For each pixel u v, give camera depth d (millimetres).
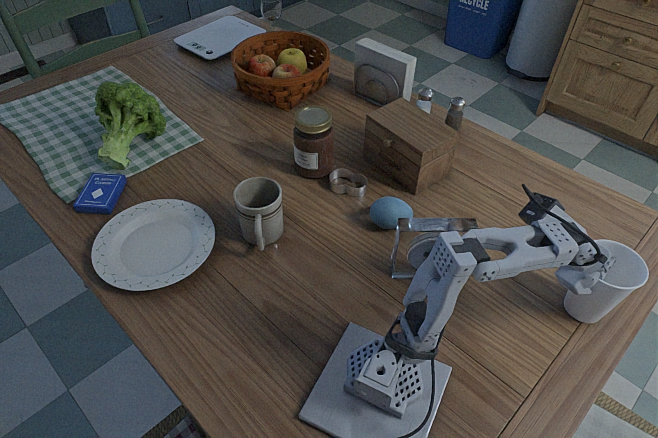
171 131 1091
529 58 2577
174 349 722
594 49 2068
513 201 937
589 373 695
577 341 730
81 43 2931
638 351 1537
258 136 1081
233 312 766
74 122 1115
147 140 1068
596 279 620
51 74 1266
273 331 742
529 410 658
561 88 2260
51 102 1172
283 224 871
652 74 1961
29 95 1197
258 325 750
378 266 828
